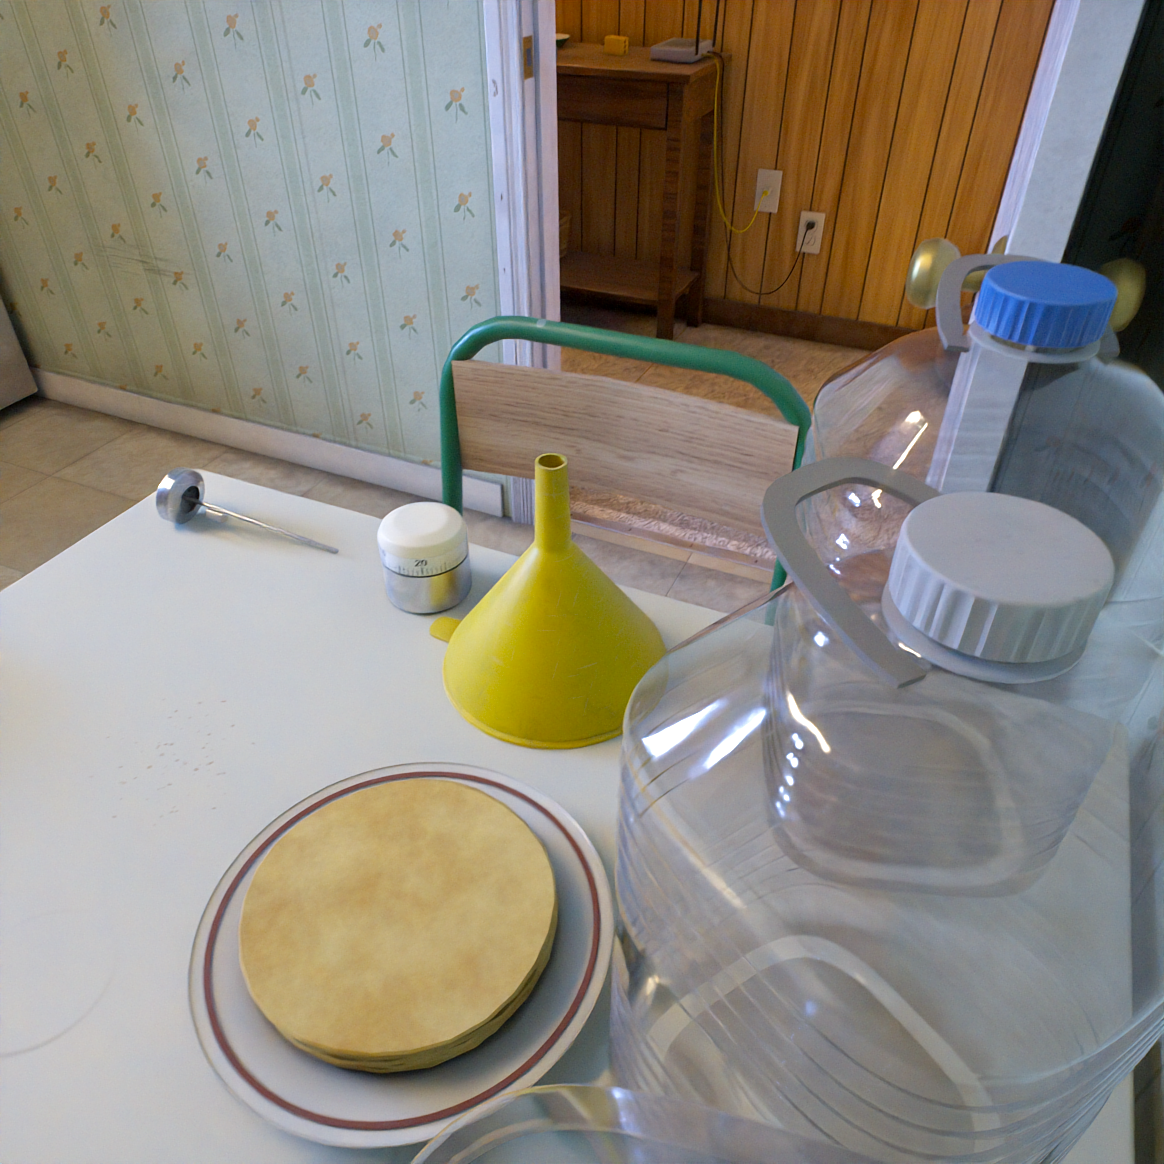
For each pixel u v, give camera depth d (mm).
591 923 444
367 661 615
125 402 2434
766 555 1985
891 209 2577
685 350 800
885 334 2767
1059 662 216
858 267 2702
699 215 2749
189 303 2147
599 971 424
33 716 576
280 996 394
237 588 678
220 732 565
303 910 426
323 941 414
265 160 1835
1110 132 1245
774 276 2819
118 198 2054
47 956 450
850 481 268
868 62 2403
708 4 2481
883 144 2495
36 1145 384
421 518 638
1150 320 987
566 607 545
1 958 449
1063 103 580
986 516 226
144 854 496
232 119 1813
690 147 2708
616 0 2570
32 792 529
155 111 1879
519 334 854
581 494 2179
